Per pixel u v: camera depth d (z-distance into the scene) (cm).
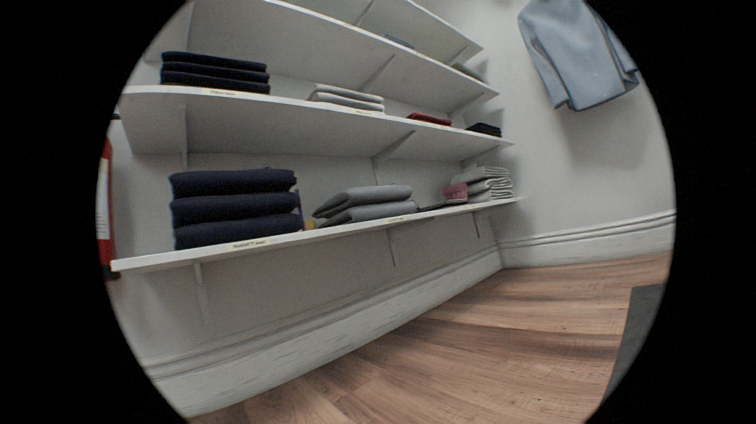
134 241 60.1
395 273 114.6
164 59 48.0
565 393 43.9
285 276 84.9
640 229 109.9
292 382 74.6
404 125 92.1
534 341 68.4
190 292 66.7
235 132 69.6
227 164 80.3
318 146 94.1
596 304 78.5
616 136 115.3
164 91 45.0
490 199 130.8
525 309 93.0
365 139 97.3
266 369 72.8
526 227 158.5
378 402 57.6
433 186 145.1
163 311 61.2
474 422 44.1
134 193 62.0
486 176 131.1
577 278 110.1
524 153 154.4
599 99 105.1
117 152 59.9
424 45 146.9
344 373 75.5
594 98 106.7
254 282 78.4
